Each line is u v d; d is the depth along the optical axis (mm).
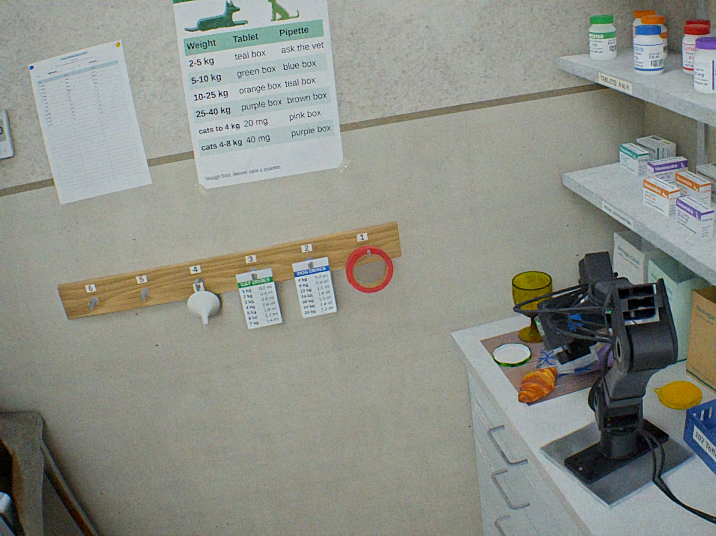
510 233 1681
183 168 1398
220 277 1468
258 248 1492
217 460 1598
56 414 1428
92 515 1523
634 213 1369
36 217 1313
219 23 1346
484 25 1525
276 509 1690
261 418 1605
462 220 1632
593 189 1507
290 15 1388
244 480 1637
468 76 1544
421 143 1550
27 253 1323
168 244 1428
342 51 1443
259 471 1643
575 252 1755
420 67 1505
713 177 1367
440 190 1594
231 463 1612
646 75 1307
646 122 1711
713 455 1132
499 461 1601
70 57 1260
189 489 1595
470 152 1593
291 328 1568
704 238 1231
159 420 1521
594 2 1592
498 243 1678
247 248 1487
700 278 1424
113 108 1318
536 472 1355
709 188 1346
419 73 1508
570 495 1141
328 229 1535
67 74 1267
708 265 1137
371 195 1546
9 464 1154
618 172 1590
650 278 1533
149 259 1422
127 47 1297
